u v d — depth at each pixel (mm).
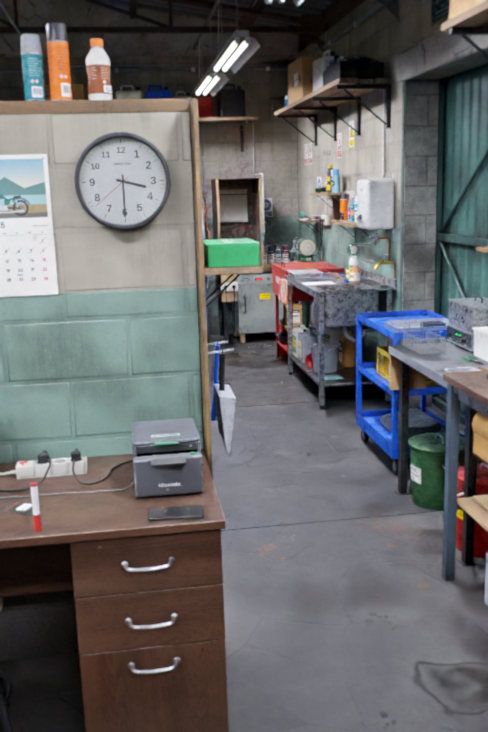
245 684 2656
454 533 3260
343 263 7181
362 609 3103
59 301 2591
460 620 3005
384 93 5750
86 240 2563
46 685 2682
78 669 2767
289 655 2813
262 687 2637
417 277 5668
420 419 4743
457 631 2932
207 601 2222
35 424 2664
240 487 4409
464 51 4418
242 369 7285
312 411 5857
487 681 2631
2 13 8047
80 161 2463
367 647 2847
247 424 5582
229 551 3634
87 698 2231
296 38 8523
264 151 8705
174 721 2287
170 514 2183
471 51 4331
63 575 2619
